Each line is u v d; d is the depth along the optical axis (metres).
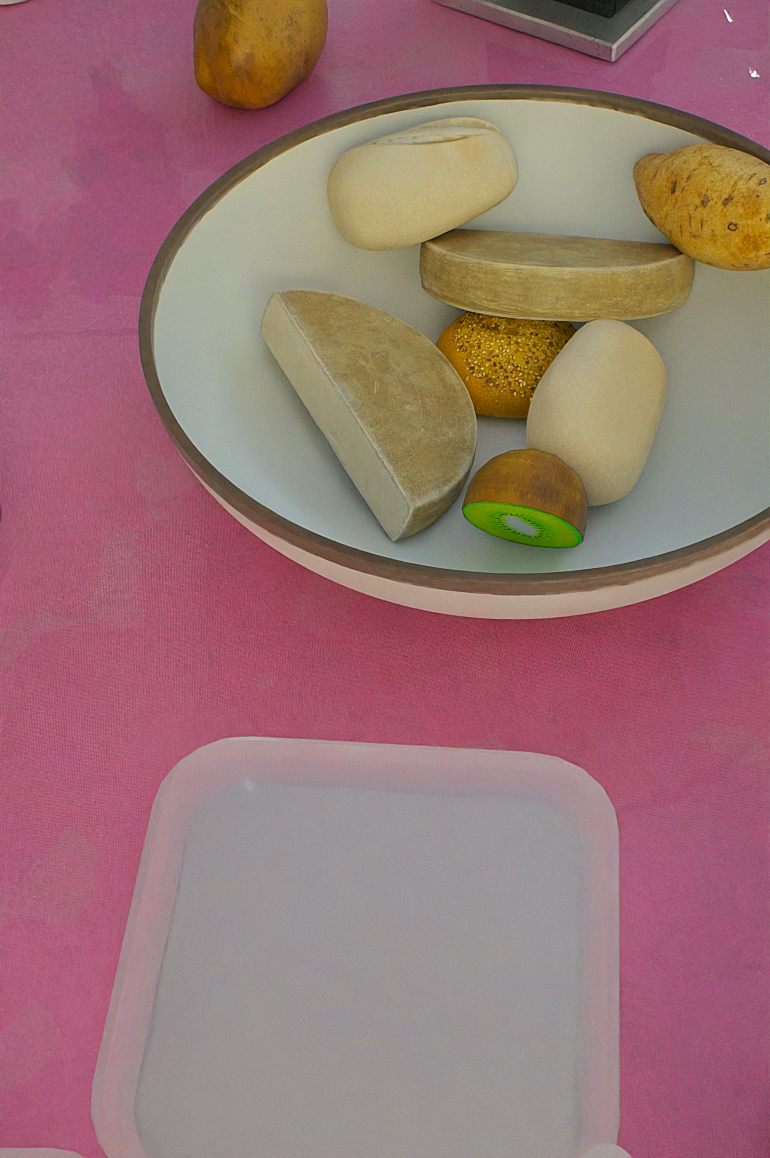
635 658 0.685
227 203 0.762
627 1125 0.555
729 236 0.721
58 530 0.745
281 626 0.703
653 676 0.678
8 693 0.685
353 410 0.712
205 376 0.734
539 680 0.679
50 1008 0.591
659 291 0.747
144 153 0.934
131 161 0.930
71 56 1.004
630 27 0.977
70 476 0.767
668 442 0.753
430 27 1.010
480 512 0.687
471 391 0.756
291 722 0.670
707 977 0.589
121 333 0.833
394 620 0.703
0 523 0.749
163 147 0.938
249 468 0.714
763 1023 0.577
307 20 0.926
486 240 0.775
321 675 0.685
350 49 0.997
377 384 0.727
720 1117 0.556
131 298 0.851
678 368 0.777
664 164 0.751
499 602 0.605
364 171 0.756
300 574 0.722
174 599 0.715
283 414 0.756
